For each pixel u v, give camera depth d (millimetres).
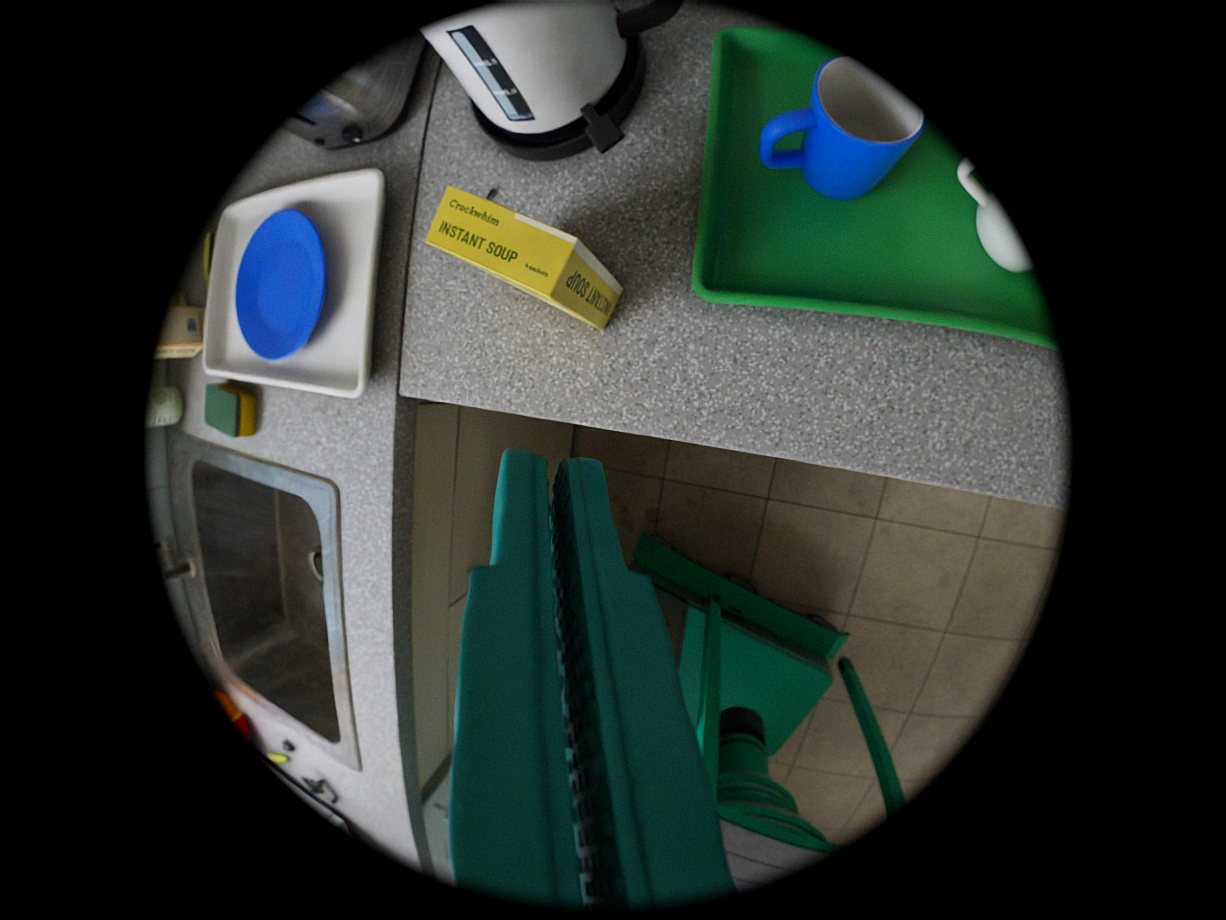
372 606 520
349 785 621
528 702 58
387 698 542
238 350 527
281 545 804
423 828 634
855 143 228
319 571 775
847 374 335
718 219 335
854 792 1285
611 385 391
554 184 378
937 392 317
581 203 374
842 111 282
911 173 293
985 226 267
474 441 710
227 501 688
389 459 475
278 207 468
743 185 332
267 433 533
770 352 349
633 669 67
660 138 346
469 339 425
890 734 1226
